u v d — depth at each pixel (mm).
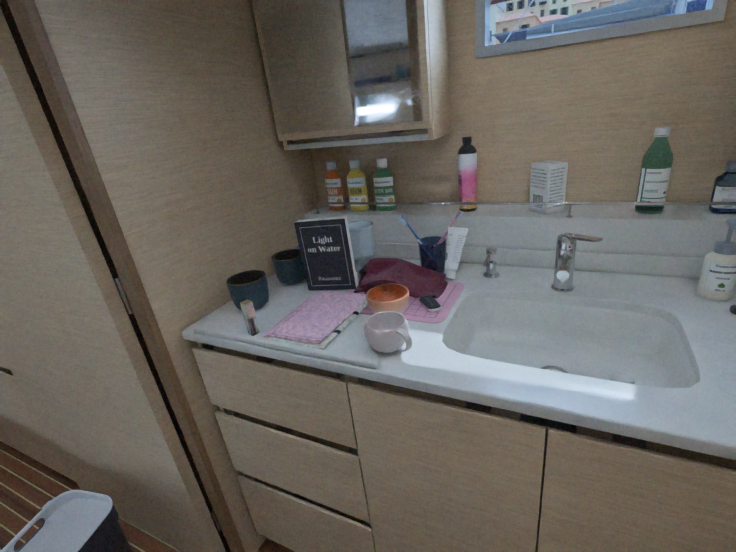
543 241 1066
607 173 1082
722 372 640
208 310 1066
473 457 735
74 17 732
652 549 646
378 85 1022
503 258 1120
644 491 609
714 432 536
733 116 933
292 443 981
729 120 939
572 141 1083
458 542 858
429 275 1063
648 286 927
